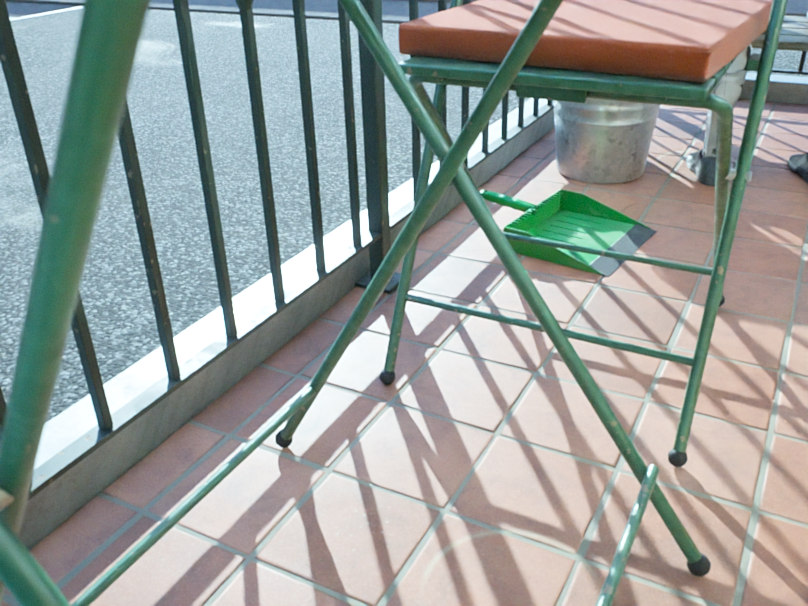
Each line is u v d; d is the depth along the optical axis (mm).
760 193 1725
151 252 862
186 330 1133
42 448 902
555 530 853
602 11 934
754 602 761
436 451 975
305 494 915
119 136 800
